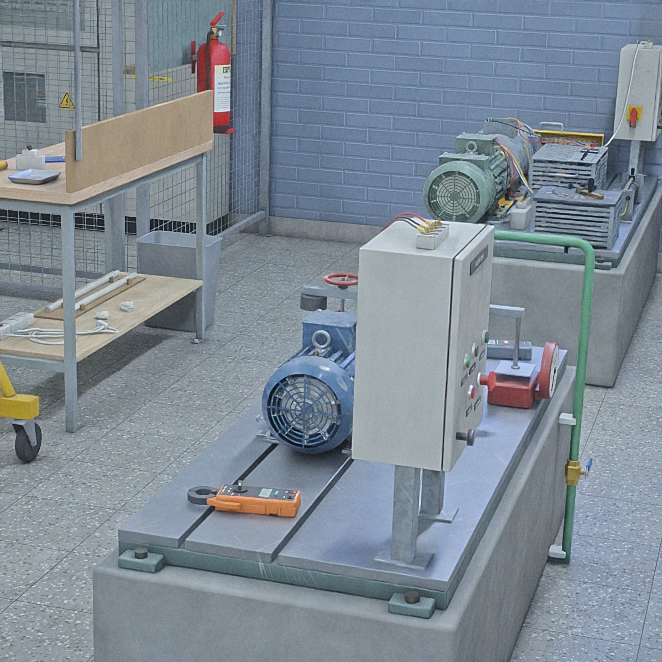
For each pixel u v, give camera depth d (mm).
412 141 7368
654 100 6566
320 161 7536
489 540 3007
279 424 3279
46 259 7043
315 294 3763
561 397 3910
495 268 5415
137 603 2820
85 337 4956
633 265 5673
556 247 5390
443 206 5517
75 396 4761
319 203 7597
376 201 7505
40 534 4017
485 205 5487
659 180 7066
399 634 2673
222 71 6352
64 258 4620
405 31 7233
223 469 3175
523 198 5726
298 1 7349
